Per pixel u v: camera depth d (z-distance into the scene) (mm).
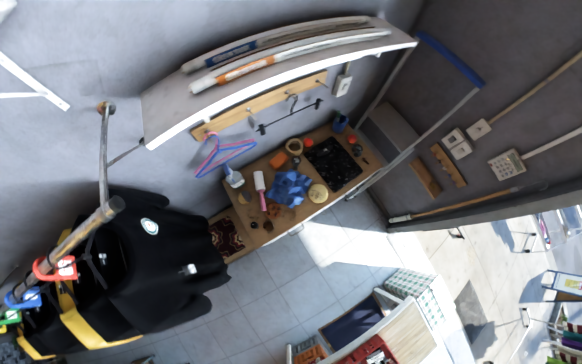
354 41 326
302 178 876
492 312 1086
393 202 1428
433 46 438
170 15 208
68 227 422
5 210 173
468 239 1463
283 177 840
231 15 270
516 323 916
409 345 778
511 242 1348
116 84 249
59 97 173
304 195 867
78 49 145
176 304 395
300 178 874
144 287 337
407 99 805
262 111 629
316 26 329
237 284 1487
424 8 406
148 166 514
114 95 264
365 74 730
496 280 1222
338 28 357
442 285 910
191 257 642
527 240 1300
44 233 339
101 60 191
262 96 541
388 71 797
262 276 1509
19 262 287
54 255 156
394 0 359
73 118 226
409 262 1461
